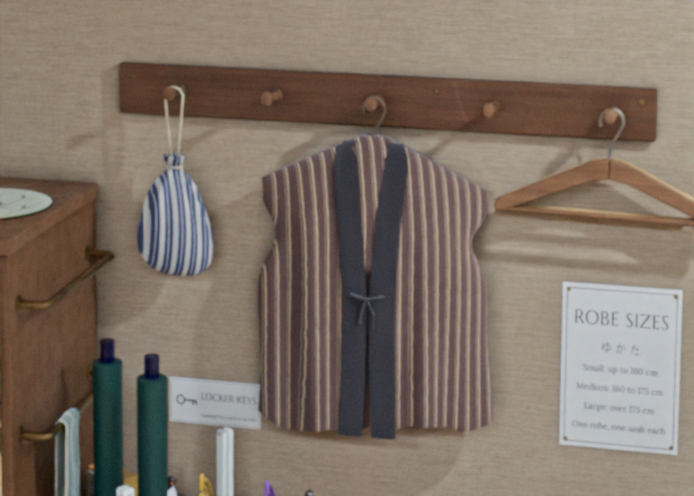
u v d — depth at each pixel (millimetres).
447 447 3441
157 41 3467
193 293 3518
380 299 3332
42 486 3330
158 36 3465
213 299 3510
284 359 3413
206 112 3444
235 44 3432
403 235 3315
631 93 3255
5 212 3291
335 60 3391
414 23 3348
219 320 3513
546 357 3374
